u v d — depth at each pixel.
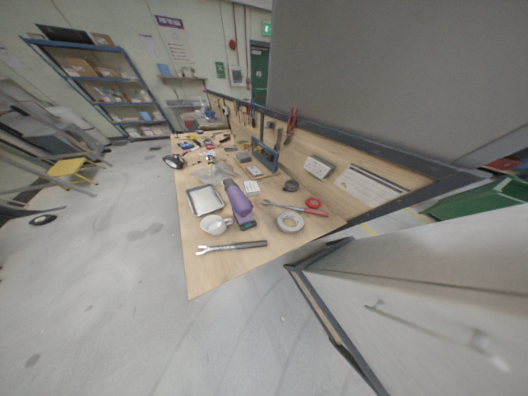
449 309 0.177
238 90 3.180
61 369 0.687
